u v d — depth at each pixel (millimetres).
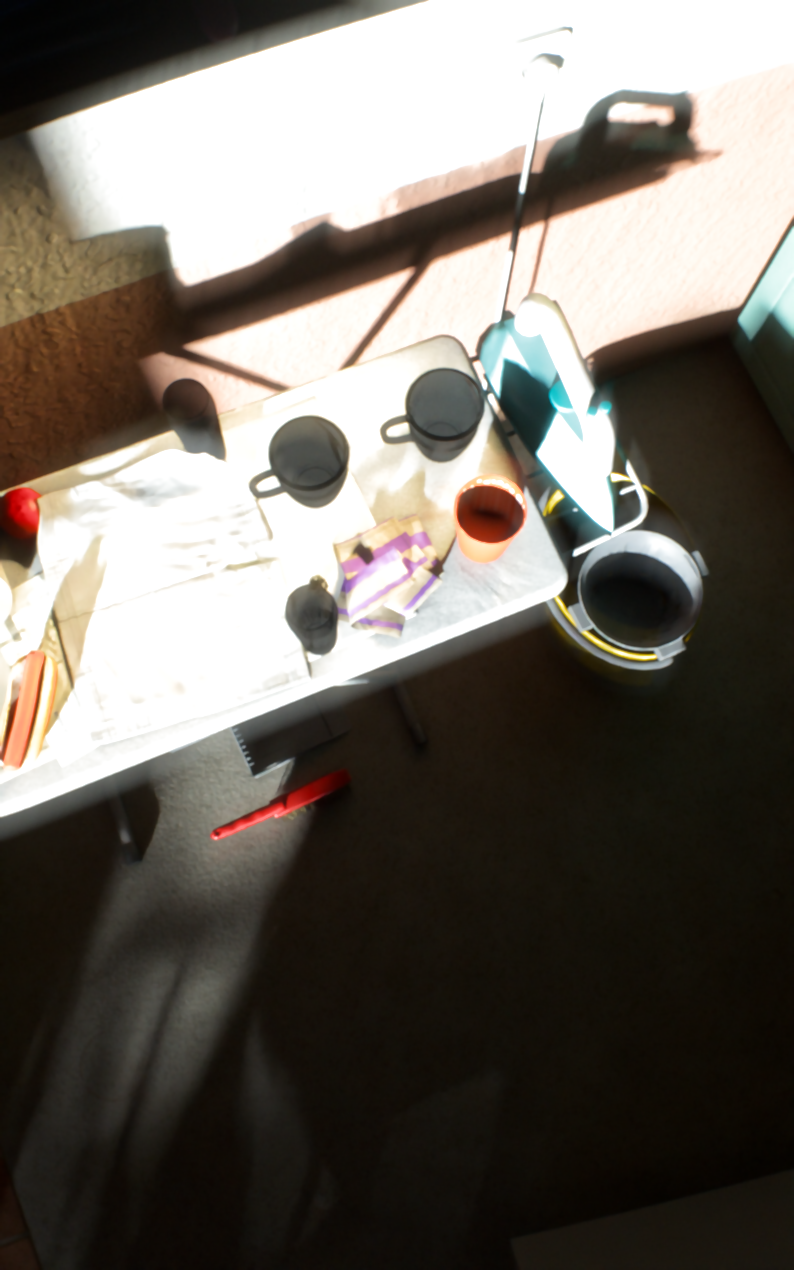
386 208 1316
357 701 1969
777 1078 1792
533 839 1902
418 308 1577
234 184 1164
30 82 649
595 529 2020
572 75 1214
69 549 1118
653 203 1565
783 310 1896
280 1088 1782
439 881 1879
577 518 1981
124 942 1845
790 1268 1281
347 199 1269
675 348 2142
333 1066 1792
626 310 1878
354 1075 1789
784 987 1835
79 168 1048
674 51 1241
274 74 1035
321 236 1317
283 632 1095
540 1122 1770
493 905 1869
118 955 1839
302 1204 1730
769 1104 1780
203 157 1105
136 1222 1718
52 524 1115
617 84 1262
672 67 1270
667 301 1912
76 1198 1727
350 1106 1775
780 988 1834
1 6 599
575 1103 1779
